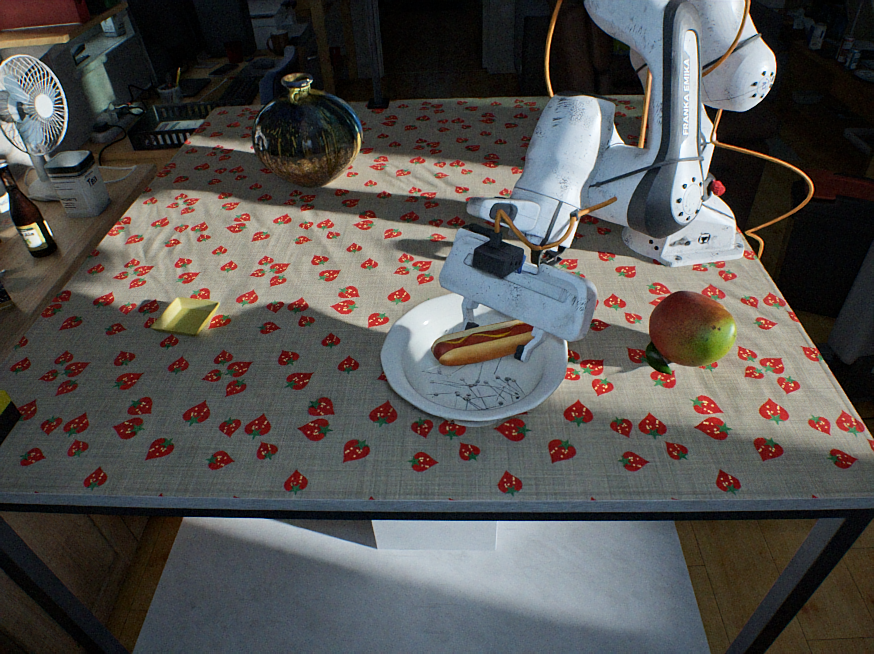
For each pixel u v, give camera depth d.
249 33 2.692
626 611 1.264
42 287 1.279
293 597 1.318
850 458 0.750
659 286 1.040
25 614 1.168
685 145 0.661
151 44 2.127
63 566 1.307
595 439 0.793
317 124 1.227
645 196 0.670
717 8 0.820
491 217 0.682
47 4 1.597
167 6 2.236
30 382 0.917
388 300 1.040
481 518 0.773
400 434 0.813
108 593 1.463
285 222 1.258
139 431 0.833
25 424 0.850
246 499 0.746
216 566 1.379
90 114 2.096
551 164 0.680
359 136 1.306
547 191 0.682
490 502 0.732
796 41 3.623
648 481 0.740
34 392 0.900
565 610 1.273
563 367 0.774
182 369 0.927
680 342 0.826
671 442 0.784
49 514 1.269
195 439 0.819
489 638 1.235
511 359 0.880
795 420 0.802
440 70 4.767
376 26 4.448
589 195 0.740
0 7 1.597
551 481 0.746
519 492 0.736
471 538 1.355
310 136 1.223
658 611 1.261
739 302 0.999
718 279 1.049
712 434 0.791
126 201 1.581
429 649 1.223
